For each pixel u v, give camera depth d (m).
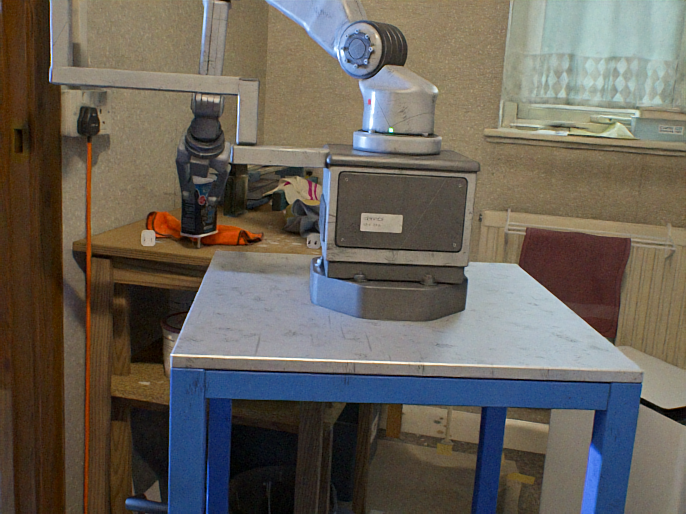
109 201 1.715
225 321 1.021
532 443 2.596
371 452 2.422
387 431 2.643
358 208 1.055
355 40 1.097
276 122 2.614
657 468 1.821
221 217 1.933
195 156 1.365
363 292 1.061
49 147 1.455
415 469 2.432
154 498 1.908
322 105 2.568
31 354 1.500
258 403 1.604
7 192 1.437
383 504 2.219
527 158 2.449
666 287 2.366
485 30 2.408
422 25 2.449
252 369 0.901
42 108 1.430
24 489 1.562
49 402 1.549
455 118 2.477
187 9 1.983
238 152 1.070
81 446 1.710
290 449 2.221
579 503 2.058
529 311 1.154
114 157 1.716
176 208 2.042
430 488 2.322
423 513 2.180
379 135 1.077
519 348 0.986
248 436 2.243
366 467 2.086
